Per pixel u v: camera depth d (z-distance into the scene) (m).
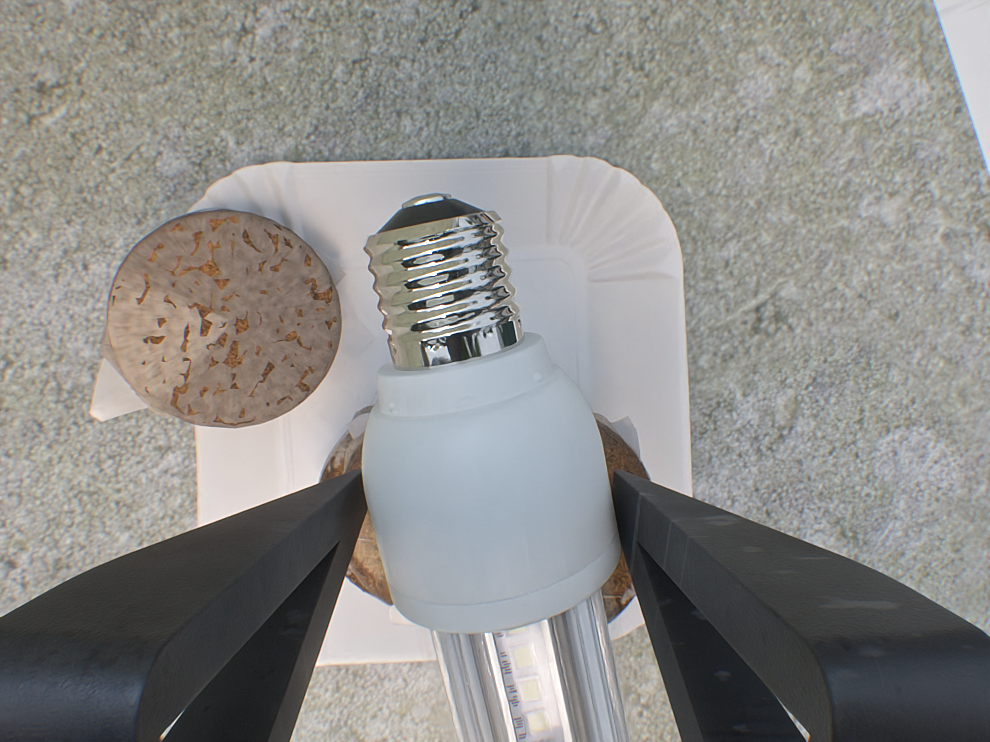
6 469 0.251
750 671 0.108
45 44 0.242
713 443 0.268
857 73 0.262
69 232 0.247
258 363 0.224
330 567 0.122
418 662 0.267
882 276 0.268
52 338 0.249
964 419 0.275
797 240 0.265
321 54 0.248
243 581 0.087
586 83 0.255
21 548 0.254
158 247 0.209
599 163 0.240
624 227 0.249
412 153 0.253
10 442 0.251
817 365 0.269
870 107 0.263
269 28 0.247
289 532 0.102
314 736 0.266
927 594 0.279
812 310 0.267
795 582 0.085
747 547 0.097
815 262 0.266
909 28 0.262
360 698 0.266
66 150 0.245
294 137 0.250
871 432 0.272
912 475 0.275
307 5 0.247
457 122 0.253
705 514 0.112
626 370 0.256
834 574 0.087
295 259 0.226
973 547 0.279
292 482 0.258
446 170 0.239
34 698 0.066
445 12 0.250
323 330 0.232
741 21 0.258
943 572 0.279
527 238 0.256
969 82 0.268
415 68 0.251
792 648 0.074
